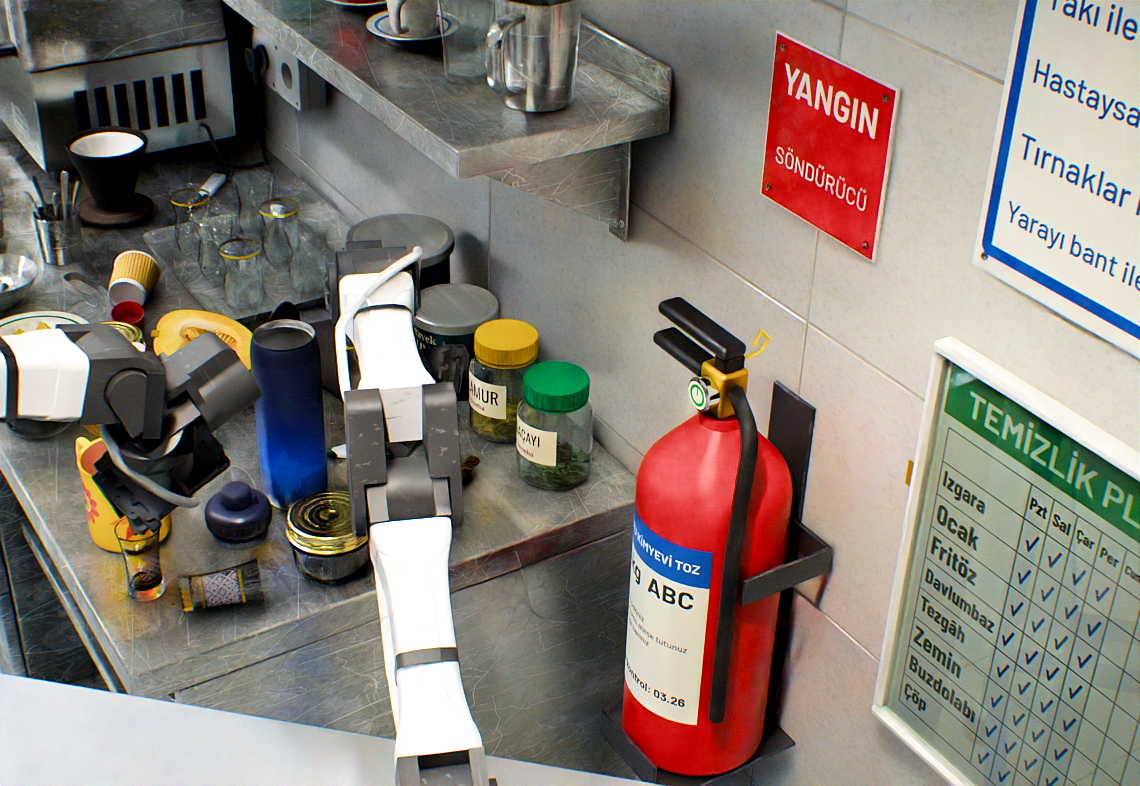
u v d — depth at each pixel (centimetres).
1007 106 122.5
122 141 237.7
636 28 163.3
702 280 165.3
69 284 218.4
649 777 165.8
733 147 154.6
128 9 237.9
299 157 253.6
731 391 147.9
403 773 121.2
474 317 194.2
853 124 138.1
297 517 165.6
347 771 142.0
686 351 152.7
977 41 124.0
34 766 141.5
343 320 140.5
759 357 160.3
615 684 195.4
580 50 170.1
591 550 181.7
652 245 171.7
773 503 151.1
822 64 139.5
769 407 161.1
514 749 191.0
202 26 245.3
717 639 155.0
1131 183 114.4
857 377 147.7
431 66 167.1
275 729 146.1
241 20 259.0
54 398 123.0
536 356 187.7
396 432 135.2
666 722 163.7
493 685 183.6
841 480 154.0
